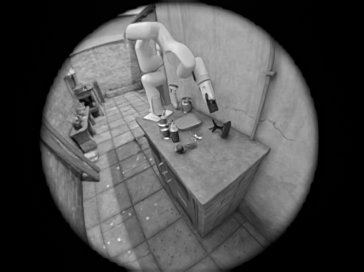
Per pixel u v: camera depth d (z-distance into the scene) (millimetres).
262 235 908
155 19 3301
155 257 898
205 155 602
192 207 694
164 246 965
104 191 1464
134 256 907
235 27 460
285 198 605
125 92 4915
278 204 664
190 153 625
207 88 610
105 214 1229
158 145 705
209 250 904
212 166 545
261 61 451
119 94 4825
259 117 548
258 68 476
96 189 1494
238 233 969
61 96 2000
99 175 1676
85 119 2203
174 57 948
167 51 576
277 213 691
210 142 672
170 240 1000
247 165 524
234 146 626
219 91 725
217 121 830
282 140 518
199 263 834
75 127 1861
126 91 4917
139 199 1344
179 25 730
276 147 558
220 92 722
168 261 868
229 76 619
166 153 646
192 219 891
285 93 428
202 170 535
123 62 4554
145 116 997
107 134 2537
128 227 1114
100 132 2647
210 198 436
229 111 727
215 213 678
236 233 972
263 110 543
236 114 692
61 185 1085
